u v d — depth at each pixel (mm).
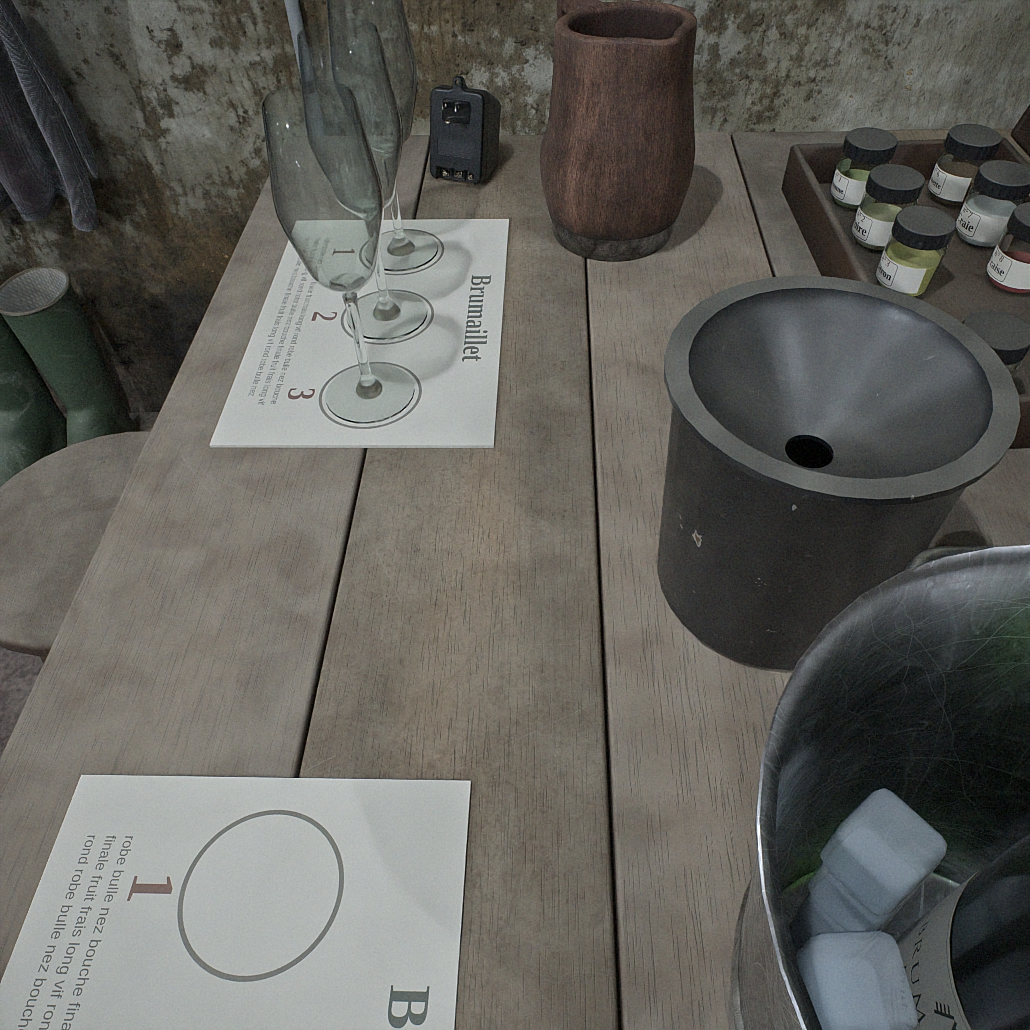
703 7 1153
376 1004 353
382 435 584
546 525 529
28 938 373
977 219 691
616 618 481
